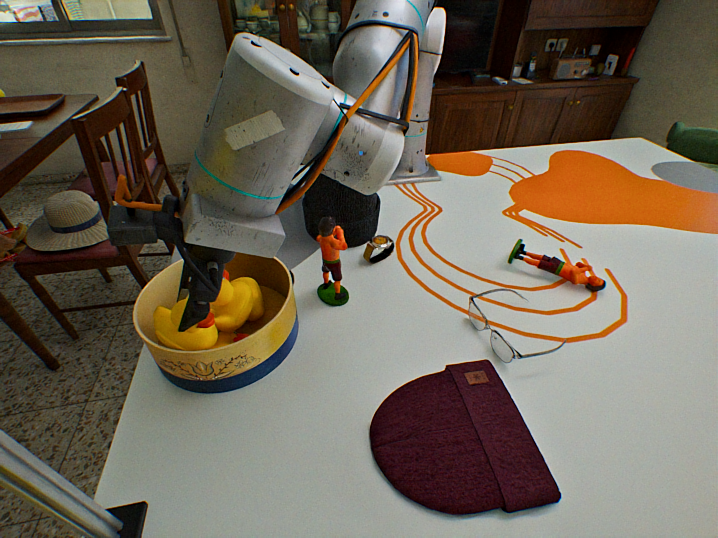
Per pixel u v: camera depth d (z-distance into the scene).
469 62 2.641
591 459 0.497
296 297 0.740
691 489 0.468
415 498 0.451
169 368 0.547
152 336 0.617
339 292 0.711
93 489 1.182
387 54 0.448
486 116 2.744
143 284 1.535
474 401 0.540
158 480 0.476
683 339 0.656
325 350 0.638
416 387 0.564
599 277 0.787
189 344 0.514
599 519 0.443
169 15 2.357
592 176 1.165
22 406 1.405
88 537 0.391
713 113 2.455
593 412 0.549
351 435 0.522
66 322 1.591
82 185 1.803
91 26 2.368
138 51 2.443
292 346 0.640
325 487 0.470
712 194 1.073
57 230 1.425
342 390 0.577
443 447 0.489
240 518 0.444
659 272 0.800
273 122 0.314
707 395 0.571
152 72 2.532
